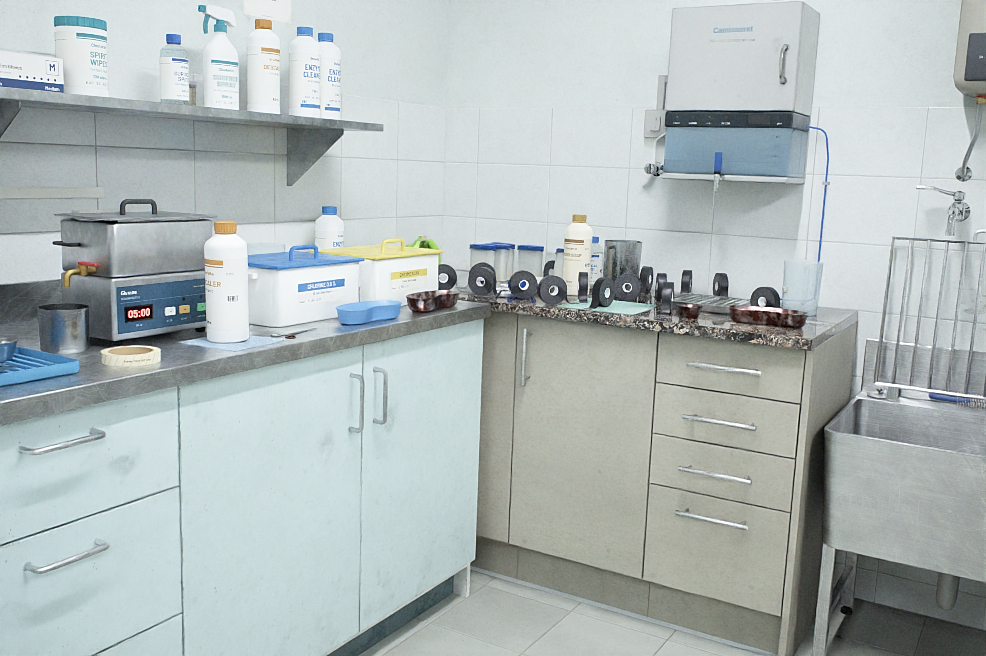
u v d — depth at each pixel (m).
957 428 2.611
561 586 2.863
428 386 2.488
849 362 2.778
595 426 2.663
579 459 2.703
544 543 2.799
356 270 2.380
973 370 2.665
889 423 2.701
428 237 3.477
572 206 3.262
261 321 2.177
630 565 2.660
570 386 2.689
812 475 2.490
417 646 2.533
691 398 2.505
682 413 2.523
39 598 1.560
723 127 2.739
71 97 1.896
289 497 2.066
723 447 2.475
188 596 1.844
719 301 2.856
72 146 2.189
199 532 1.850
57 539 1.577
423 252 2.616
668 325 2.470
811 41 2.712
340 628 2.280
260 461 1.974
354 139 3.052
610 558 2.690
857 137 2.759
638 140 3.108
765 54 2.647
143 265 1.908
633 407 2.595
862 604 2.884
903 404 2.678
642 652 2.544
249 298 2.188
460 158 3.473
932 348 2.652
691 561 2.562
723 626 2.607
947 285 2.684
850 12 2.733
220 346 1.918
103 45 2.035
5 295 2.080
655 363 2.546
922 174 2.682
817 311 2.770
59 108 2.081
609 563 2.694
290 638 2.124
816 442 2.485
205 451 1.839
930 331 2.722
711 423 2.442
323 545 2.187
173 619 1.818
